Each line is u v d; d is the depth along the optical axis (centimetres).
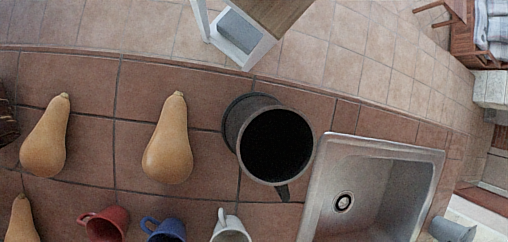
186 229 27.6
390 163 63.6
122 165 23.4
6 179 14.9
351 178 58.5
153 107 23.8
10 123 12.9
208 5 95.8
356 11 127.7
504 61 164.1
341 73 132.9
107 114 21.4
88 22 72.3
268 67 115.4
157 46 91.1
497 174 250.3
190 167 22.9
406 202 56.3
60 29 65.6
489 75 186.4
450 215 135.7
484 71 192.9
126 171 23.7
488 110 224.6
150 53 90.5
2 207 14.6
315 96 31.7
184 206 27.8
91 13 71.7
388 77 148.5
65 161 19.7
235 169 29.6
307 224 36.0
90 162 21.4
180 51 96.3
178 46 95.3
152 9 85.2
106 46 80.0
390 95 152.5
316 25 120.0
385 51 142.9
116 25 79.6
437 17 198.4
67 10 64.7
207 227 29.7
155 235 24.2
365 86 142.0
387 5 168.5
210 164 28.1
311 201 35.1
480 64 189.3
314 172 34.0
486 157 270.2
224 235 30.2
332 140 34.1
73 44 71.4
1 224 14.4
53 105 15.9
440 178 51.7
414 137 42.6
